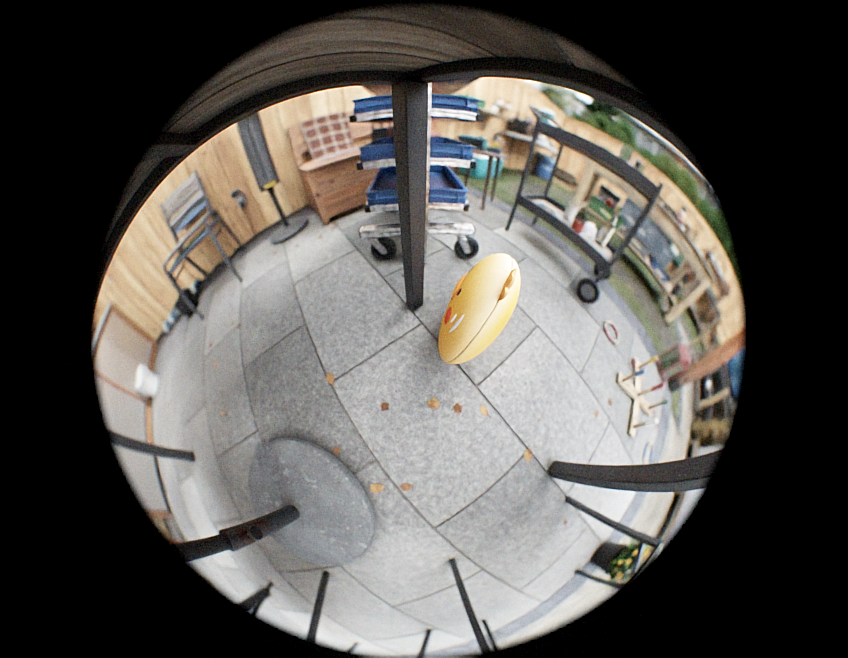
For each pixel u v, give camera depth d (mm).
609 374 561
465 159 448
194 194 363
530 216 1192
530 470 425
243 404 509
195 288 795
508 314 387
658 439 303
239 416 481
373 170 958
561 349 633
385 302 740
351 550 258
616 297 807
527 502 366
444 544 313
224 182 556
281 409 521
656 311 780
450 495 408
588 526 229
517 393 559
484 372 599
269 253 986
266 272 881
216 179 477
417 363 618
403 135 211
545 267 877
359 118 289
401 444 491
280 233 1037
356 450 477
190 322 719
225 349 625
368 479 433
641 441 351
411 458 470
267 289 806
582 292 740
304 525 271
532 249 955
